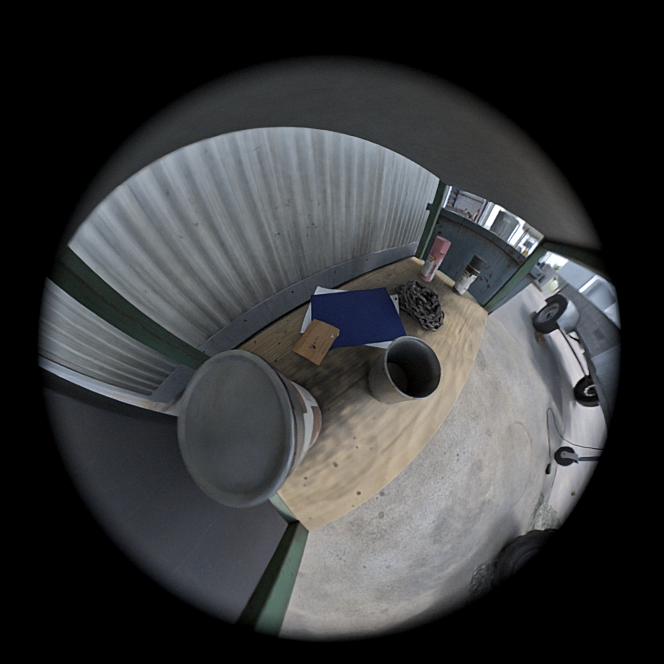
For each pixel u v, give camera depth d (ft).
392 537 0.690
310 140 0.484
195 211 0.560
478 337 1.076
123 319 0.226
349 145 0.621
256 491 0.221
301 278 2.127
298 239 1.547
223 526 0.311
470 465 1.000
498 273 0.998
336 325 1.225
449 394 0.848
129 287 0.440
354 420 0.847
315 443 0.783
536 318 1.907
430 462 1.199
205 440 0.282
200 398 0.355
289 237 1.436
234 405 0.344
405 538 0.638
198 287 1.132
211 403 0.345
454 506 0.728
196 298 1.168
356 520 0.918
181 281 0.903
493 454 0.941
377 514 0.936
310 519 0.496
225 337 1.882
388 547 0.598
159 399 1.383
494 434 1.105
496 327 2.159
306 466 0.705
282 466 0.254
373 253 2.581
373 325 1.204
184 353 0.663
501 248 0.736
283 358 1.103
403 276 1.598
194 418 0.317
